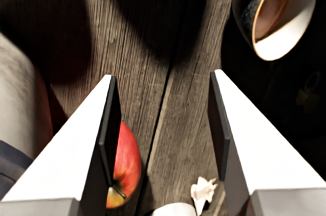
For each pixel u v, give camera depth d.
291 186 0.070
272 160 0.076
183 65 0.275
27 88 0.169
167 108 0.295
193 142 0.340
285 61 0.334
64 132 0.088
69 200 0.064
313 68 0.345
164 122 0.303
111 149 0.099
